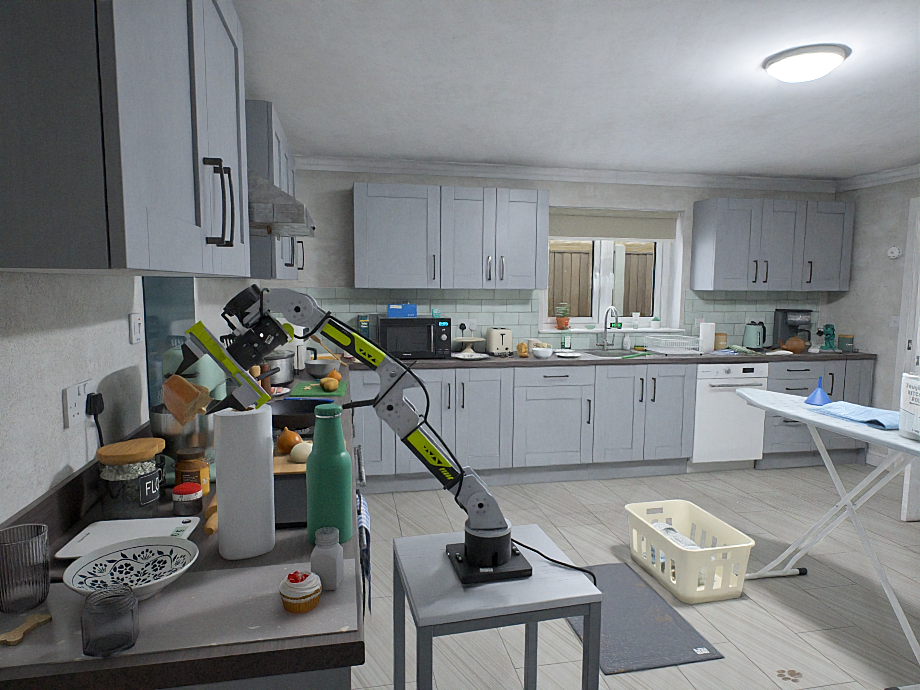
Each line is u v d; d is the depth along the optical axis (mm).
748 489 4180
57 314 1252
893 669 2223
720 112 3057
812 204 4708
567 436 4220
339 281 4356
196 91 1150
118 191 758
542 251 4307
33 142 733
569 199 4637
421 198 4105
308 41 2198
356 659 870
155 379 1870
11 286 1081
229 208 1523
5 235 737
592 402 4219
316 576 953
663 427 4365
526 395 4115
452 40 2179
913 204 4386
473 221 4194
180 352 1519
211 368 1564
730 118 3166
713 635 2432
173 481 1499
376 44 2220
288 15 1985
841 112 3041
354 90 2752
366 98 2870
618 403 4271
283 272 2757
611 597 2706
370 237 4064
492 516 1147
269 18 2009
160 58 959
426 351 4074
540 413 4160
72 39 729
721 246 4589
